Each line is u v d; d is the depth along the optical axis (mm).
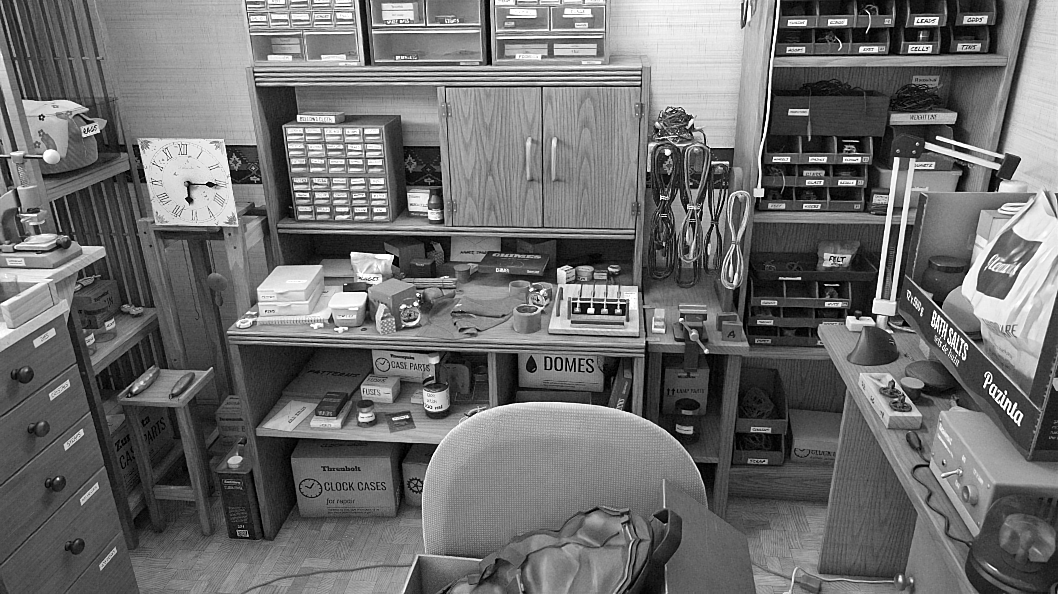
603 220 2119
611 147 2040
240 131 2438
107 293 2245
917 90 2074
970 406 1537
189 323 2731
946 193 1559
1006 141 1903
